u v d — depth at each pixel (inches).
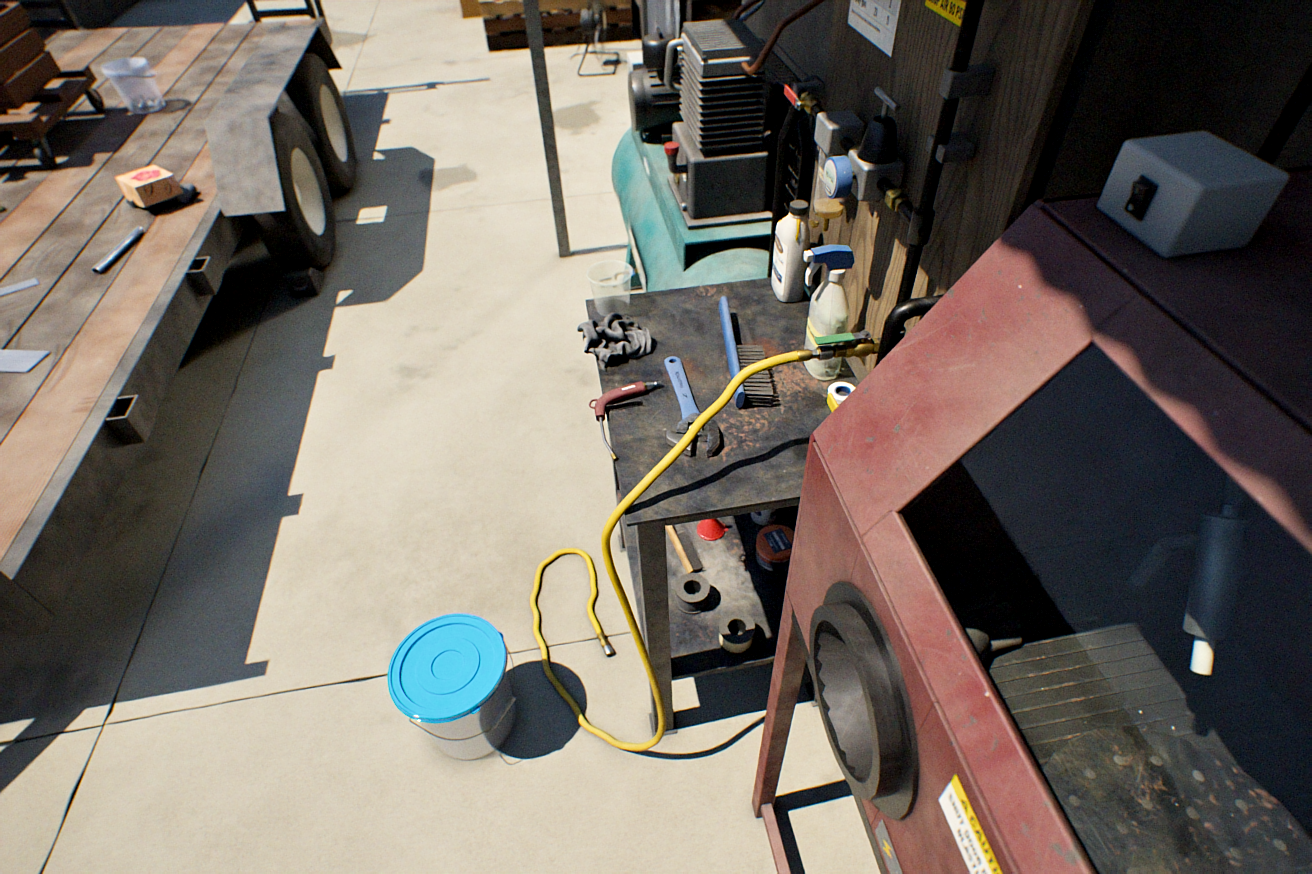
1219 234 24.15
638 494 48.47
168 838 67.83
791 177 86.86
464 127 188.77
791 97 57.52
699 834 66.88
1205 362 21.16
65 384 84.49
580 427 106.38
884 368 31.88
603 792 69.74
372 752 72.98
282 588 87.36
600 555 89.85
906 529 28.51
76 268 103.28
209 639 82.62
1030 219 27.74
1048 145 35.59
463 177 167.40
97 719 76.25
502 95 204.85
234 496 98.20
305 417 109.34
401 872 65.22
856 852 65.52
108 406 81.29
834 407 38.91
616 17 232.68
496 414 108.82
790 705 51.78
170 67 165.06
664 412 56.28
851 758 33.13
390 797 69.84
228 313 129.72
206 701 77.30
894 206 44.87
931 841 27.17
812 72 98.46
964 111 39.56
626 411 56.46
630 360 60.99
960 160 38.97
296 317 128.35
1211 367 20.99
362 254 143.49
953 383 28.50
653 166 100.61
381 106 200.83
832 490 32.62
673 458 48.05
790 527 78.19
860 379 97.66
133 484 100.22
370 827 67.96
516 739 73.61
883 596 28.40
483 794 69.84
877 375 32.11
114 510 96.89
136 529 94.46
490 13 225.49
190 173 125.05
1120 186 25.81
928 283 46.18
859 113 52.43
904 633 27.13
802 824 67.29
